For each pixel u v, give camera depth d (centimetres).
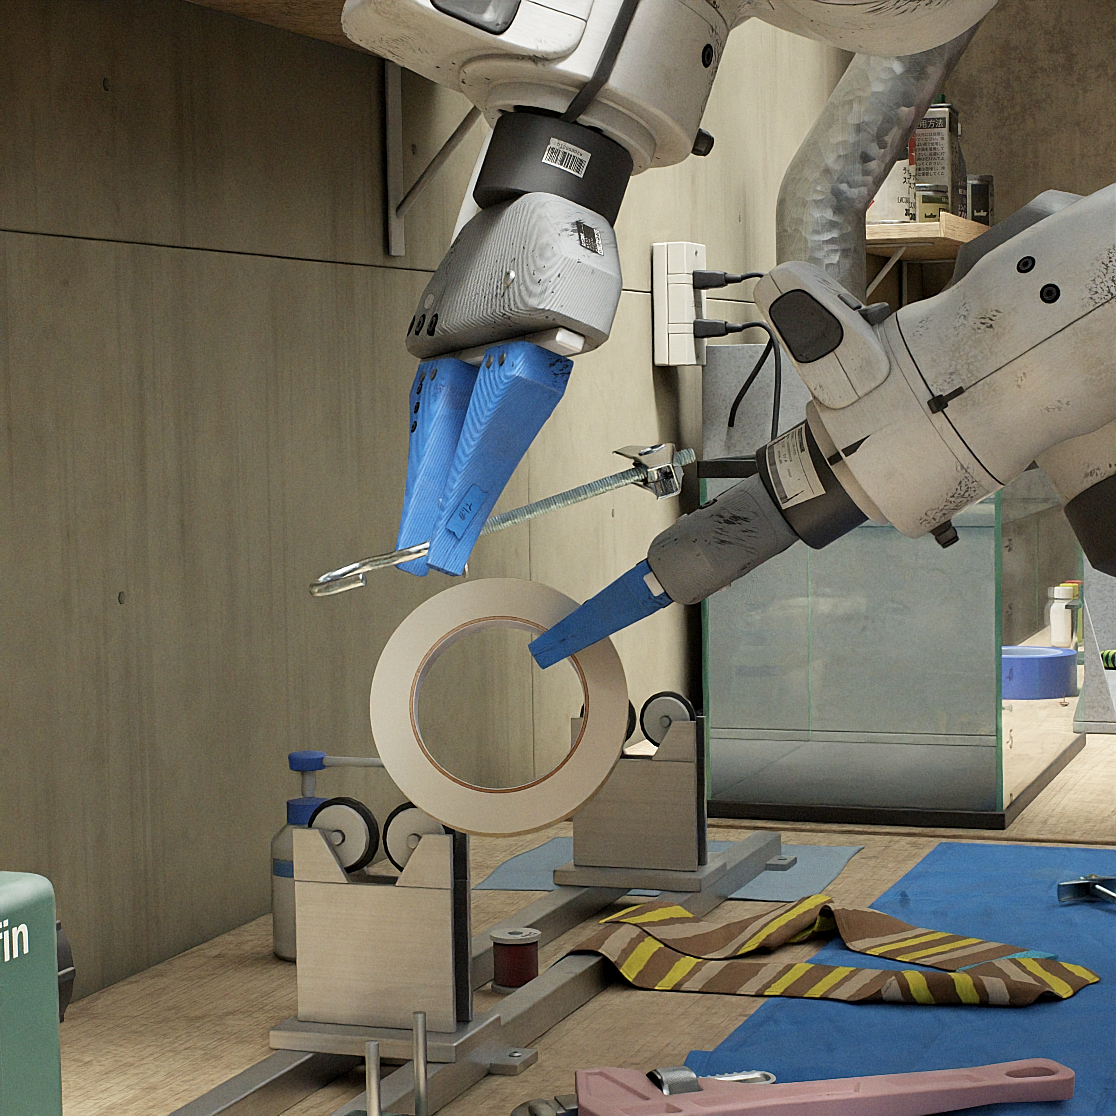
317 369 170.0
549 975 134.8
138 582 146.9
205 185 154.5
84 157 140.7
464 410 88.1
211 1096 112.7
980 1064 122.5
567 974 134.9
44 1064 80.4
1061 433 102.5
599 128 86.2
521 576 207.8
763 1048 126.3
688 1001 136.5
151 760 148.5
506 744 204.7
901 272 351.7
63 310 138.7
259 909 162.1
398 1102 112.0
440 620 111.1
